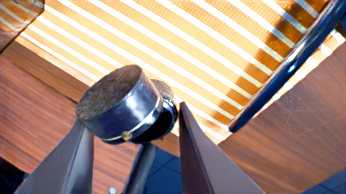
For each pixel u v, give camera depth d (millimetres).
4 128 331
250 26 206
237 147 306
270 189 353
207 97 263
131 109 114
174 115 150
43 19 243
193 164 120
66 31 247
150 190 2063
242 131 287
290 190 347
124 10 220
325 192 1655
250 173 336
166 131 152
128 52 248
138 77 117
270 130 277
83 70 275
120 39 240
